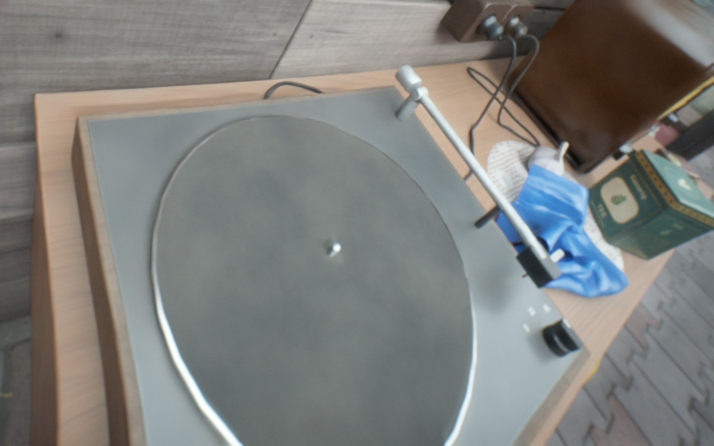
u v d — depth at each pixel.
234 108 0.412
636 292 0.519
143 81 0.473
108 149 0.323
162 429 0.206
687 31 0.573
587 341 0.431
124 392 0.213
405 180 0.407
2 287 0.657
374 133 0.462
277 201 0.335
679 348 1.388
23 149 0.459
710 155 2.913
